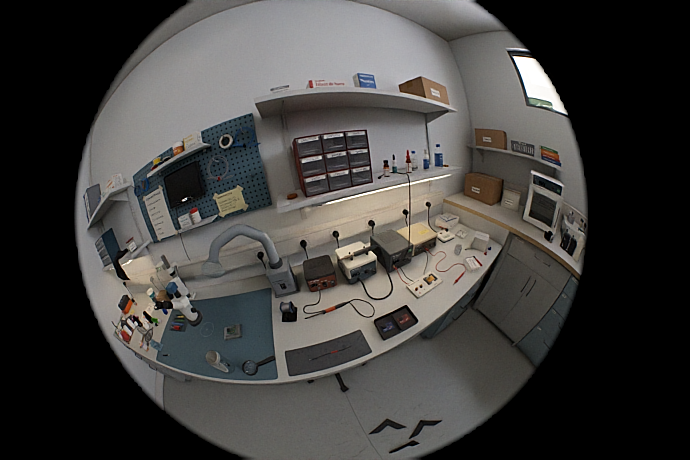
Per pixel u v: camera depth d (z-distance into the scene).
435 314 0.455
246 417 0.310
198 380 0.473
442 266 0.672
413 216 1.078
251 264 0.777
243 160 0.632
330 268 0.710
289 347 0.445
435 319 0.437
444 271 0.635
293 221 0.825
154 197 0.495
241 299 0.682
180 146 0.454
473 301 0.963
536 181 0.360
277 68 0.524
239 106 0.547
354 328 0.500
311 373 0.345
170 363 0.202
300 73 0.568
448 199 1.086
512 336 0.348
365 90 0.481
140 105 0.244
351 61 0.597
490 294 0.710
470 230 0.861
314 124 0.689
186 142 0.457
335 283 0.708
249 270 0.840
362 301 0.615
